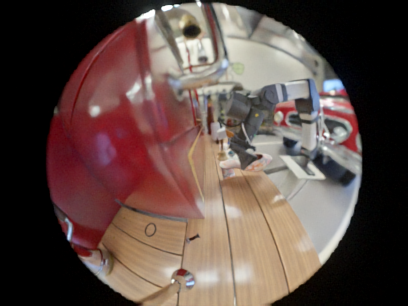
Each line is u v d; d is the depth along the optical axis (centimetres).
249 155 20.4
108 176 10.3
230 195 24.7
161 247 11.4
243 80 196.9
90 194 9.5
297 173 22.4
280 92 10.3
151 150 6.7
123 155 7.1
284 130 99.5
